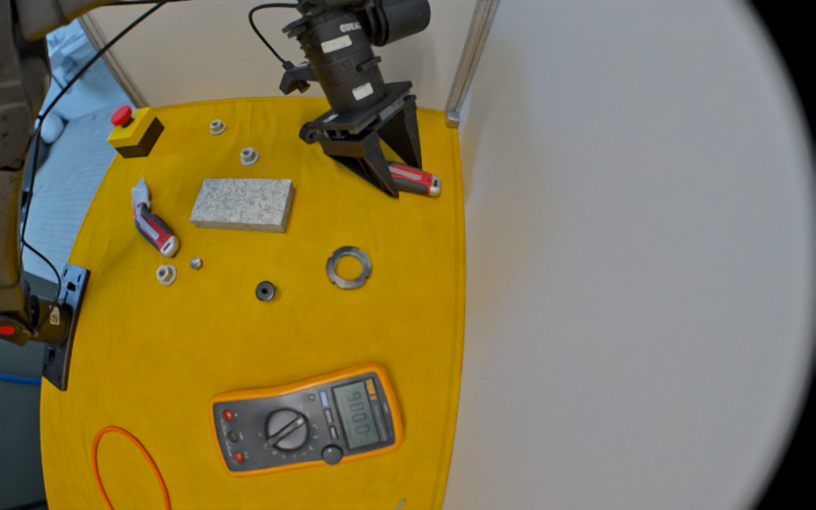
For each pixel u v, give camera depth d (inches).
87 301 10.50
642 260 2.82
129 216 12.29
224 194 11.49
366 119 8.92
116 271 11.14
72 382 8.86
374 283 11.14
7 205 3.60
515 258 7.18
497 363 7.21
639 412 2.25
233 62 12.68
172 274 10.96
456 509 6.72
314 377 8.65
